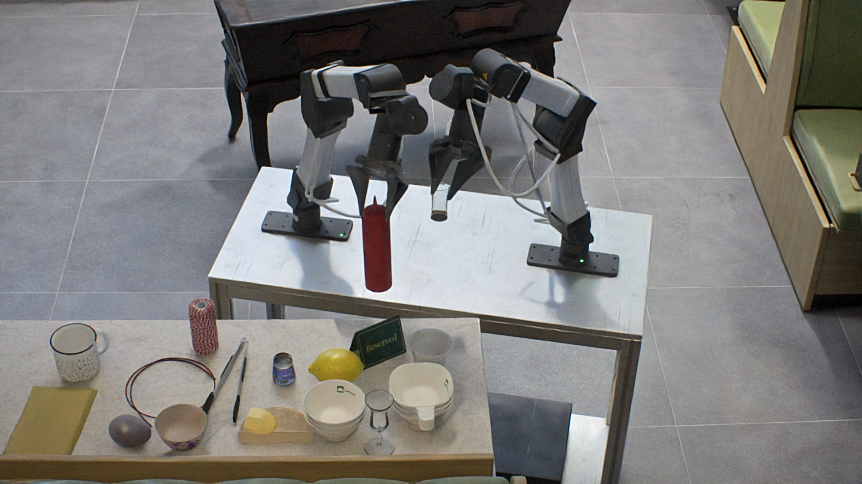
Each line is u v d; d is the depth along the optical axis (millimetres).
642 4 5720
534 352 3952
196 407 2473
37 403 2517
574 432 3487
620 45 5425
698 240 4406
